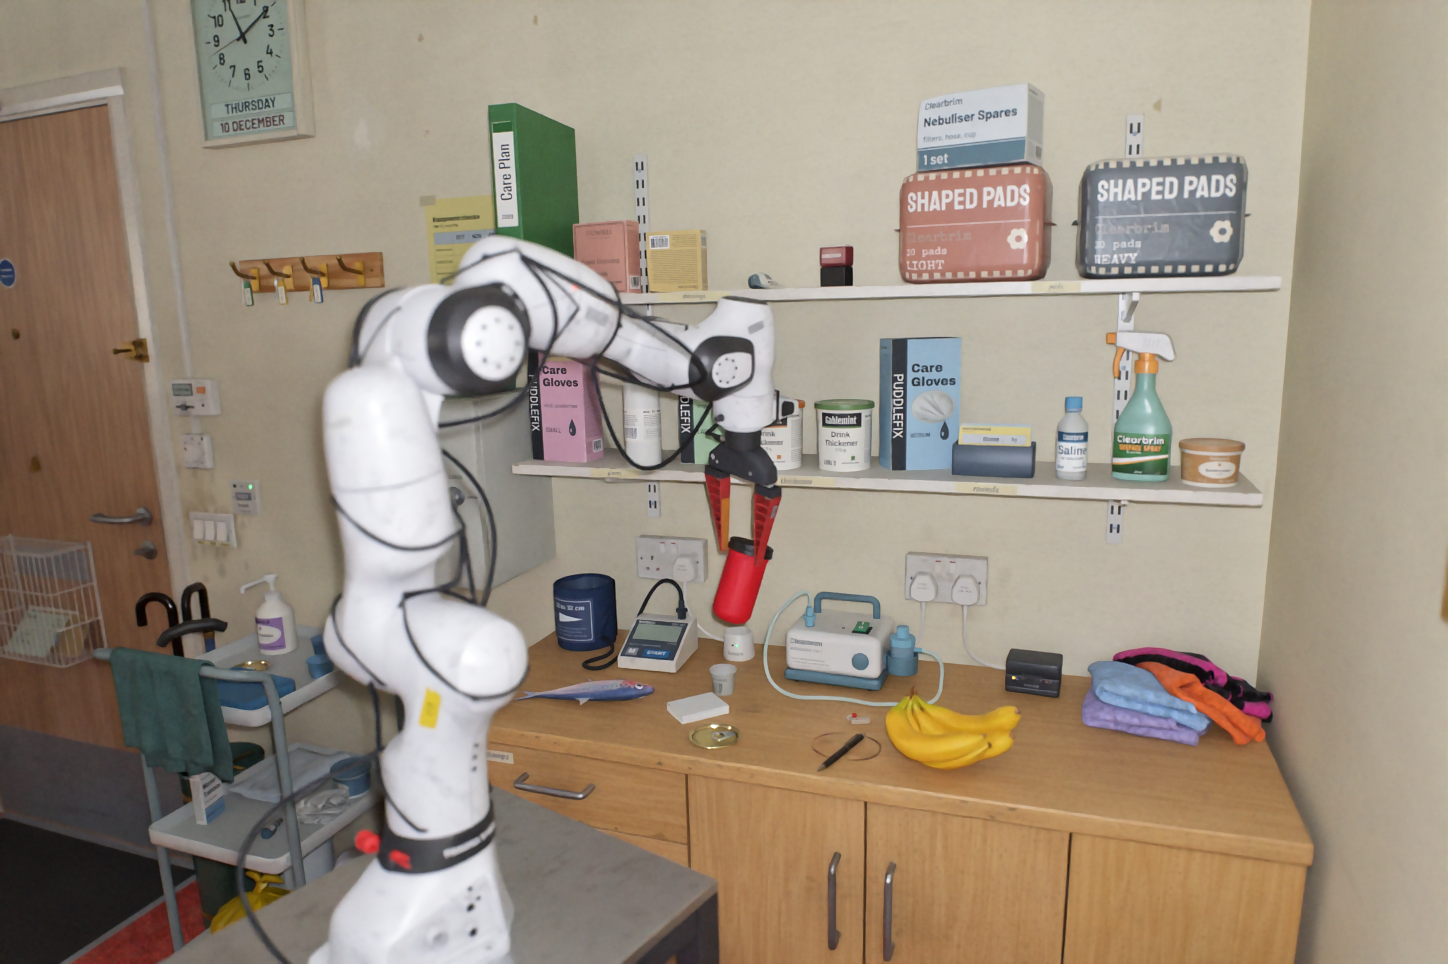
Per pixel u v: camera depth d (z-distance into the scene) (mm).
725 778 1353
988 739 1272
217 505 2282
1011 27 1486
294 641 2092
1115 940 1216
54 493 2487
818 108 1613
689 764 1369
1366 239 1069
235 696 1834
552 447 1710
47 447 2463
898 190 1594
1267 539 1499
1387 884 910
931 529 1686
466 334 862
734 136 1673
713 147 1690
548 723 1489
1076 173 1494
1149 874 1185
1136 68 1436
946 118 1398
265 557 2259
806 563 1781
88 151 2214
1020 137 1343
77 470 2437
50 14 2177
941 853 1277
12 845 2674
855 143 1604
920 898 1300
